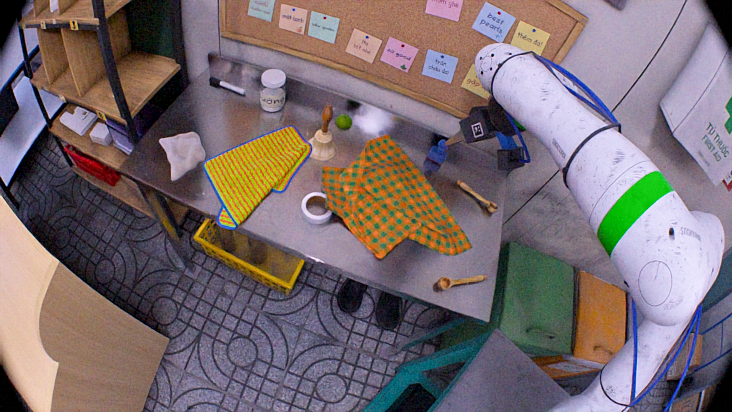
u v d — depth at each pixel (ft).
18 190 4.212
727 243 2.508
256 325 4.538
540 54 2.187
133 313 4.103
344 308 4.824
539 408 2.187
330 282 5.121
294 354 4.454
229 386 3.997
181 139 2.638
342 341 4.700
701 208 2.474
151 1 2.596
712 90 1.232
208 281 4.681
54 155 4.893
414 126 3.204
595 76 2.154
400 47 2.577
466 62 2.499
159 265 4.588
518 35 2.144
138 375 3.221
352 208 2.651
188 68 3.442
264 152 2.841
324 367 4.450
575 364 3.579
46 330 1.464
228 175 2.651
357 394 4.339
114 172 4.567
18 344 1.424
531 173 3.228
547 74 1.461
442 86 2.760
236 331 4.422
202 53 3.209
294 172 2.803
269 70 2.890
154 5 2.639
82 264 4.167
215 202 2.516
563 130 1.289
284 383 4.209
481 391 2.207
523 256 3.763
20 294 1.684
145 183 2.454
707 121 1.448
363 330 4.848
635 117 2.235
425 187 3.021
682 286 0.710
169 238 3.652
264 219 2.541
